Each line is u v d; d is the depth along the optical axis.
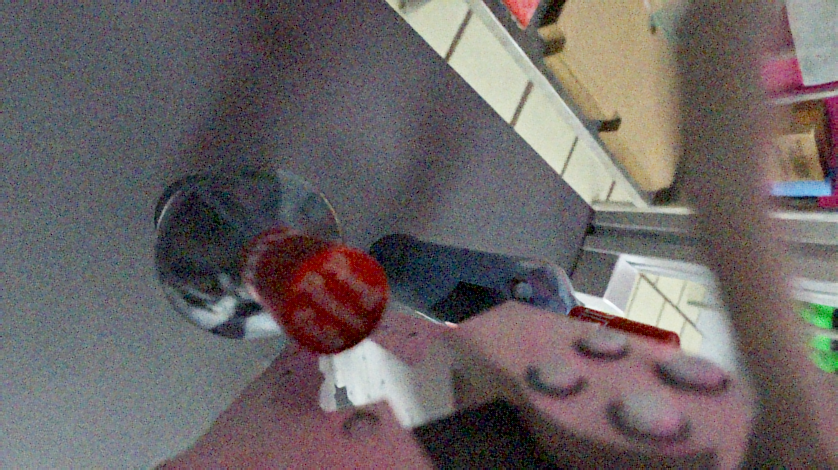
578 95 1.069
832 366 2.493
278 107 0.190
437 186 0.249
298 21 0.191
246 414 0.063
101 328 0.161
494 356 0.050
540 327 0.057
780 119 1.496
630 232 0.326
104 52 0.152
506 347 0.052
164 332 0.173
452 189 0.256
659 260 0.291
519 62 0.997
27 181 0.144
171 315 0.174
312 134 0.201
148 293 0.168
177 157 0.169
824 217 1.043
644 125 1.204
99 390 0.162
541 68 1.005
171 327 0.175
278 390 0.069
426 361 0.063
